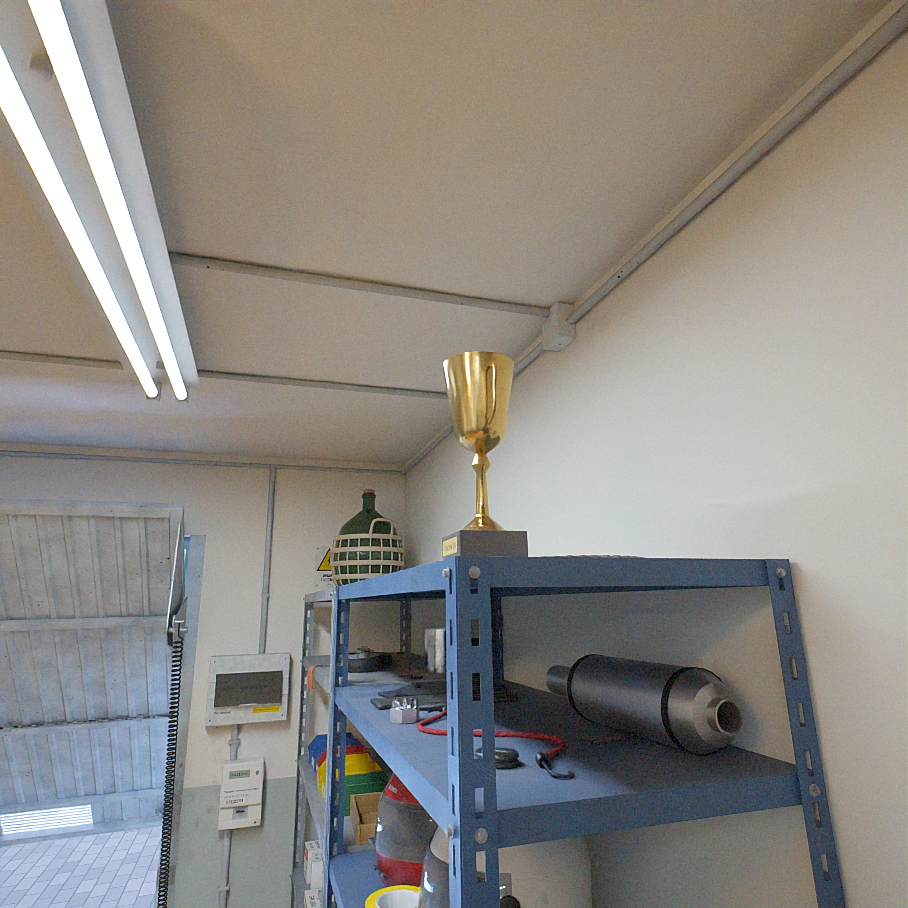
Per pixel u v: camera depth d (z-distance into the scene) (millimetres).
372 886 1225
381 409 2042
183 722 2322
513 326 1446
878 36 667
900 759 619
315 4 669
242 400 1930
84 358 1590
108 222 961
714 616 875
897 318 648
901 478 633
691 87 785
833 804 685
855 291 696
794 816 732
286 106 802
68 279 1212
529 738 875
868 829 646
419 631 2417
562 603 1308
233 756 2319
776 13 690
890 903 622
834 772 686
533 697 1252
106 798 2972
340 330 1452
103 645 2507
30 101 734
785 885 739
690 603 925
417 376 1752
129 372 1528
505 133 854
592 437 1230
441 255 1147
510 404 1656
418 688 1355
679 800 635
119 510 2179
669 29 705
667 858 942
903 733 617
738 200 881
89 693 2626
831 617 700
